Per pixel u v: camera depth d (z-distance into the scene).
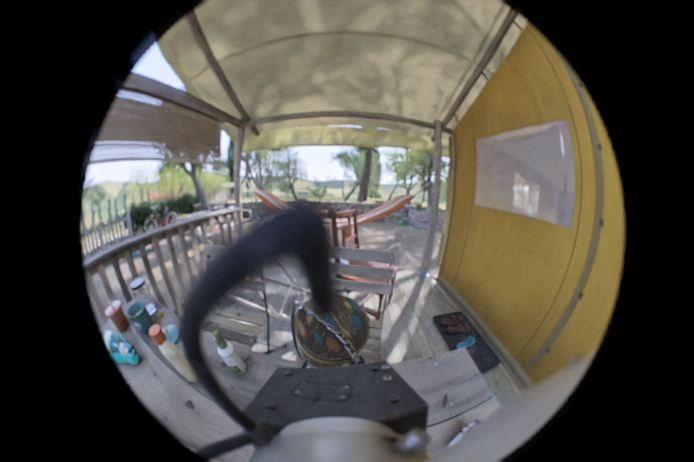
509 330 0.700
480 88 0.950
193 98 0.640
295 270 2.199
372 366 0.102
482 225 1.246
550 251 0.488
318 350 0.141
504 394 0.333
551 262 0.469
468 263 1.433
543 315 0.431
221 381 0.168
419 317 1.355
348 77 1.204
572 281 0.263
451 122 1.654
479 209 1.288
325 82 1.263
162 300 0.588
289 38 0.641
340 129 2.027
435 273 2.243
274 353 0.884
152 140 0.396
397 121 1.689
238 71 0.843
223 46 0.447
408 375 0.262
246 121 1.583
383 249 3.228
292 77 1.136
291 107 1.595
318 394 0.064
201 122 0.893
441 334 1.101
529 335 0.488
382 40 0.720
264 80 1.089
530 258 0.666
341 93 1.439
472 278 1.335
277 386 0.067
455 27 0.372
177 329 0.225
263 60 0.821
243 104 1.354
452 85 1.075
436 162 1.802
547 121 0.328
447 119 1.543
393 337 1.135
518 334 0.595
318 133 2.029
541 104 0.307
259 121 1.593
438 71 0.952
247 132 1.890
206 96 0.964
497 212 1.044
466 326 1.065
